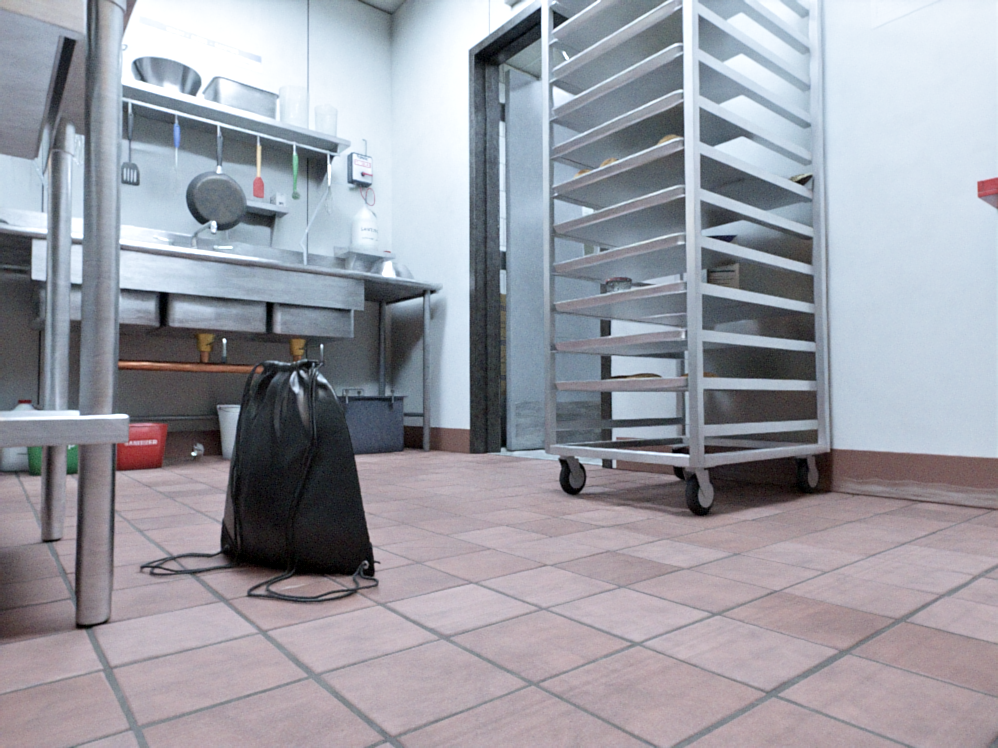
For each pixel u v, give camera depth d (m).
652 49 1.712
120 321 2.575
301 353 3.268
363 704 0.583
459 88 3.469
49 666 0.674
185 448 3.229
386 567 1.060
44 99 0.959
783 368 2.024
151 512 1.607
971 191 1.650
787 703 0.583
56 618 0.827
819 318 1.879
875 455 1.804
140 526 1.428
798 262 1.833
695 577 0.991
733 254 1.617
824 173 1.939
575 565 1.065
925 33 1.741
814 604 0.860
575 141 1.789
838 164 1.908
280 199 3.460
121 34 0.840
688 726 0.541
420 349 3.729
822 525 1.400
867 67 1.852
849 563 1.080
